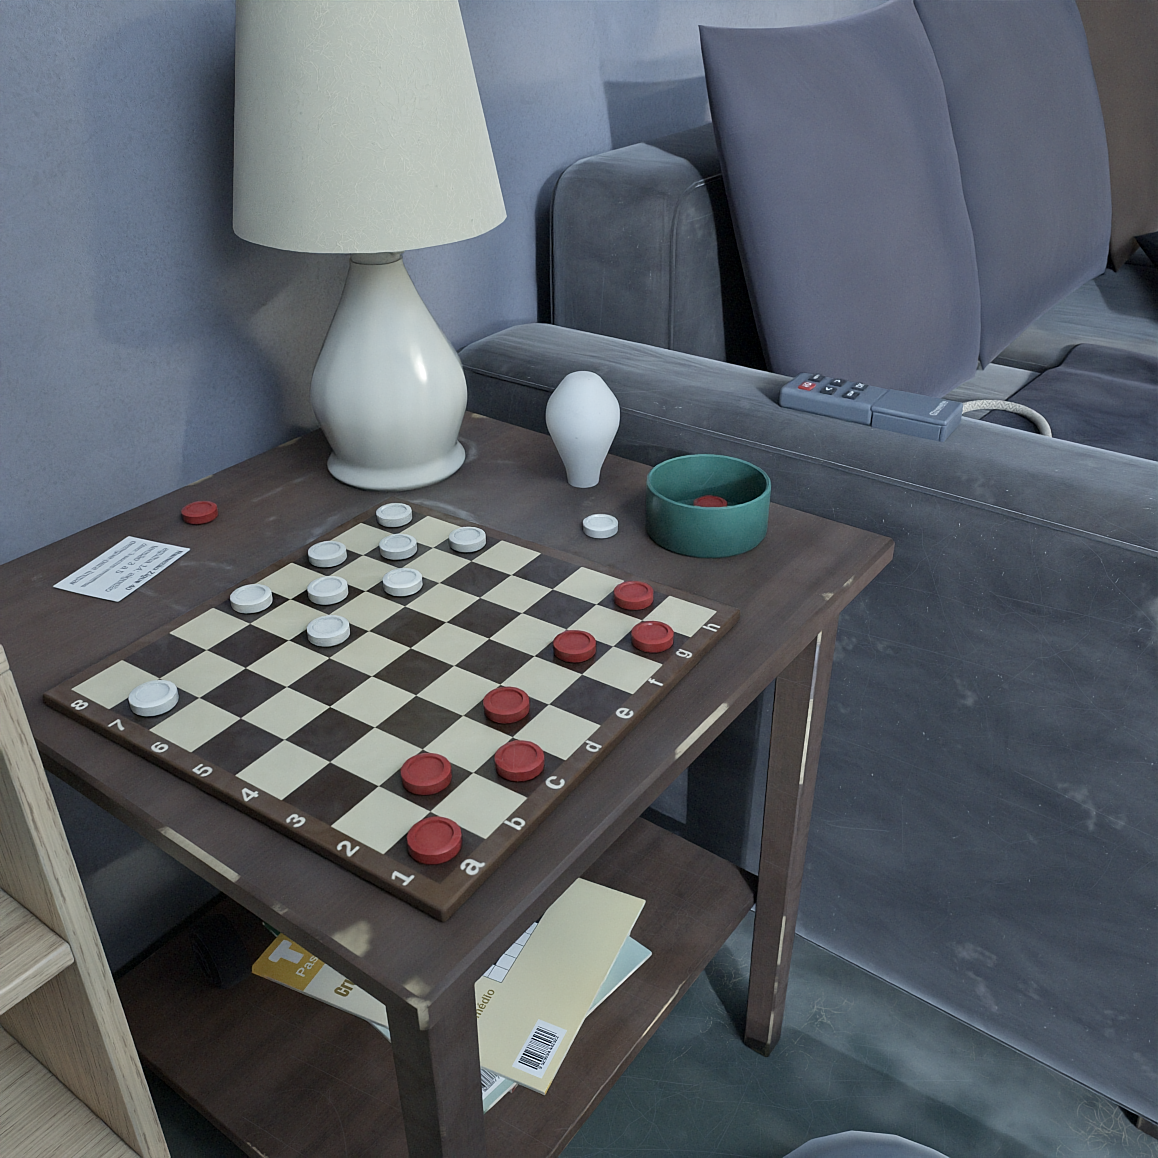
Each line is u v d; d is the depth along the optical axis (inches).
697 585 29.83
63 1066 29.33
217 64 33.26
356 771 22.99
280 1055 33.83
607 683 25.51
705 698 25.58
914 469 33.16
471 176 30.24
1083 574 30.50
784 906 38.14
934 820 37.02
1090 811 33.35
